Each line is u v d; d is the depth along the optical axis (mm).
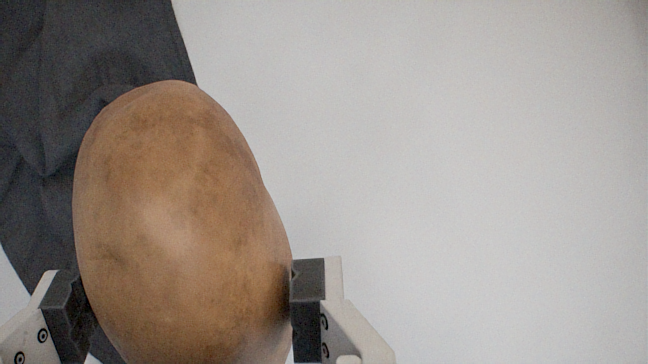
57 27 356
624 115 325
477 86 341
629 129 324
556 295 336
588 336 333
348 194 356
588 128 330
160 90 111
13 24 391
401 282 352
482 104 341
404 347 353
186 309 105
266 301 121
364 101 353
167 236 100
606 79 326
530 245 339
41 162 364
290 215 362
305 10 357
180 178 101
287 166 361
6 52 391
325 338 122
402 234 351
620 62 324
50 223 370
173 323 106
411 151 349
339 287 121
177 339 108
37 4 387
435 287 349
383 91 350
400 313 353
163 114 107
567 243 334
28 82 359
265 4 361
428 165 347
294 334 126
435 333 350
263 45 361
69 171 376
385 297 354
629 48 322
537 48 334
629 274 327
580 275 333
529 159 337
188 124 107
